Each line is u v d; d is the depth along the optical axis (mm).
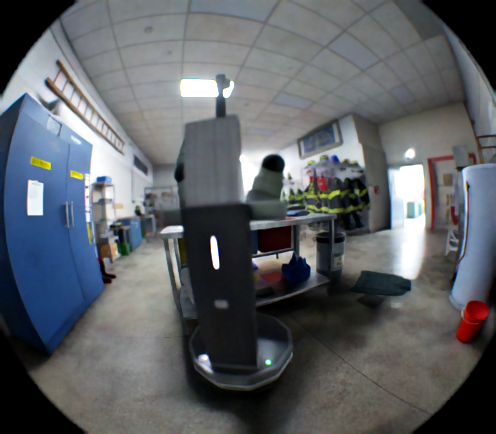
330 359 768
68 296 843
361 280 1774
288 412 426
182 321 1134
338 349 839
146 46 1550
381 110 3757
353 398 394
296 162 7785
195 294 604
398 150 4283
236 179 579
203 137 582
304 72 2795
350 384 505
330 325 1136
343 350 814
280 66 2660
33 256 499
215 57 2301
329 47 1885
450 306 601
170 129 5227
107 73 1749
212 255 584
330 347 883
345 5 781
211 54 2199
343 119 4725
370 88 2847
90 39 724
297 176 7845
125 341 890
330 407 390
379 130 4860
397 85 2305
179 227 1299
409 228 3962
